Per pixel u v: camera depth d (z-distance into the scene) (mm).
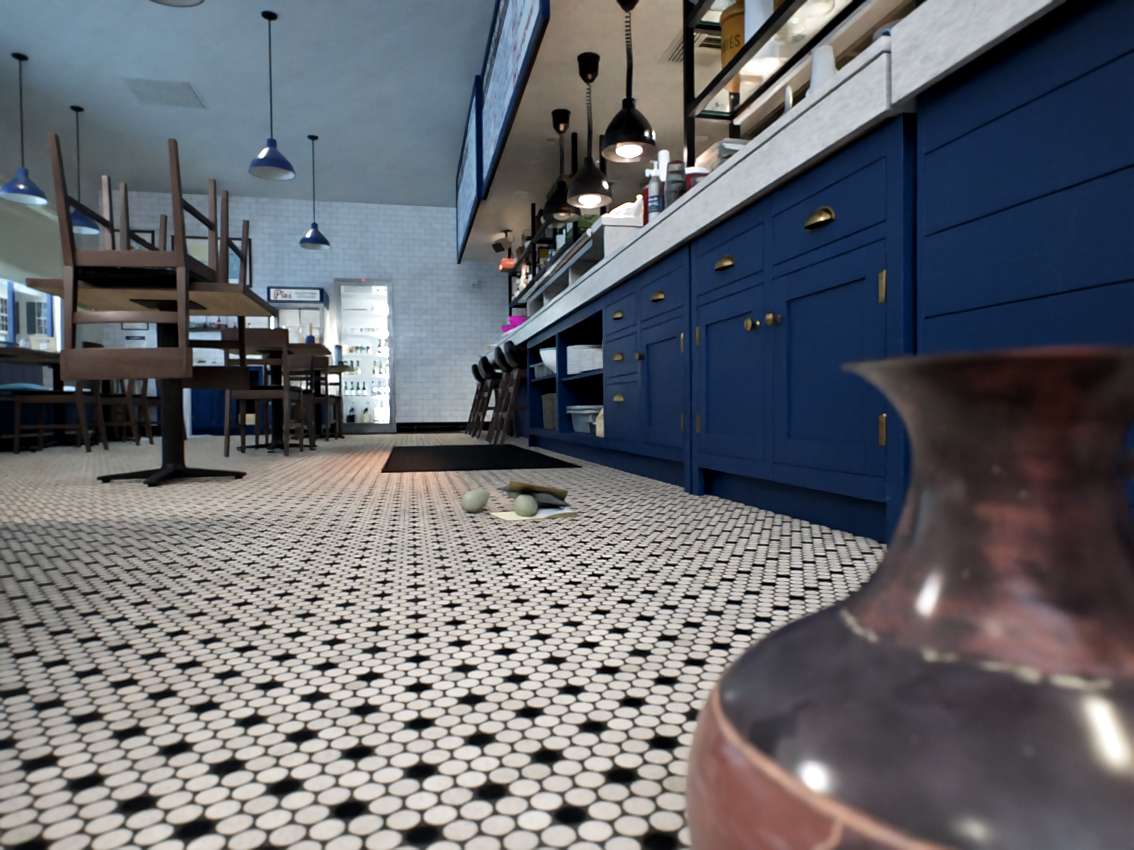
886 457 1325
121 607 993
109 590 1090
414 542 1464
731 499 2080
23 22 5155
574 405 4307
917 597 221
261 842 445
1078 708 181
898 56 1216
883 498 1332
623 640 827
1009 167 1056
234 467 3577
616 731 593
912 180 1274
